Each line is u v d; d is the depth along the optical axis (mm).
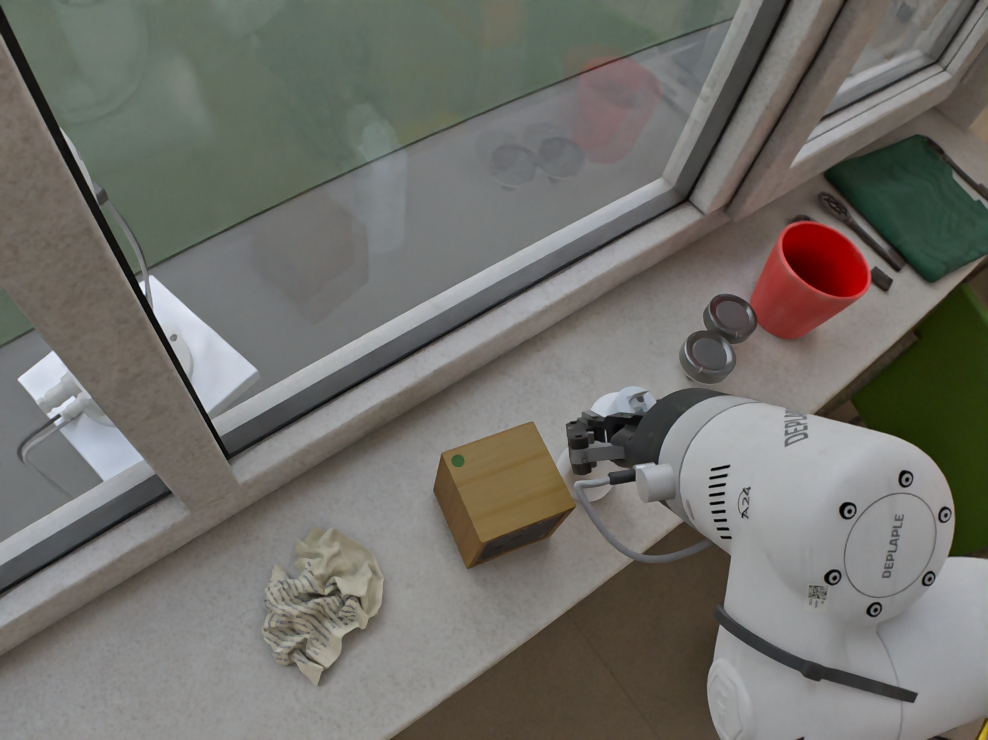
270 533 576
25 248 243
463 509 503
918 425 981
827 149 663
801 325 628
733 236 725
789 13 463
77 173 260
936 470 195
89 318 294
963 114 830
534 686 1367
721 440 272
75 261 263
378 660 531
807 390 638
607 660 1387
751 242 722
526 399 632
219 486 517
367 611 546
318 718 512
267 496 591
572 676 1374
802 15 455
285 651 515
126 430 382
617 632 1412
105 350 318
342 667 529
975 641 207
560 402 631
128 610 547
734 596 248
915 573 199
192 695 519
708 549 1490
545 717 1340
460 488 501
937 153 800
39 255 250
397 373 586
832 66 489
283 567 564
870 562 199
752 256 713
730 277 699
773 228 732
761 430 252
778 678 221
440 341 601
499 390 636
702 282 695
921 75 739
